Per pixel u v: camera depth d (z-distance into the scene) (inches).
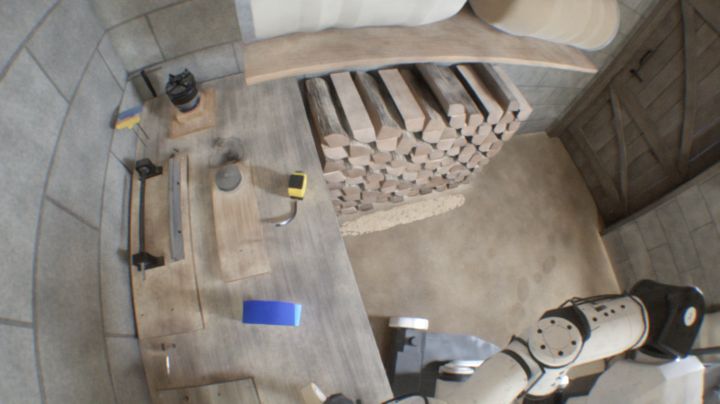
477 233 67.81
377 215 66.83
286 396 21.81
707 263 34.31
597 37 27.99
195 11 25.46
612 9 24.13
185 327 22.43
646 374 9.32
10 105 9.04
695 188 36.78
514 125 49.11
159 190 27.50
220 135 31.92
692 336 8.30
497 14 26.48
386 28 27.81
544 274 65.12
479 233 67.87
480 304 60.64
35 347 8.89
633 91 51.94
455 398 11.81
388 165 52.44
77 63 16.76
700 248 36.48
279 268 26.55
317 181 30.67
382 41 26.56
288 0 18.15
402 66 45.76
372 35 26.87
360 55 25.12
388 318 57.76
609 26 25.90
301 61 24.00
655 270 51.40
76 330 13.46
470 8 33.69
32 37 9.95
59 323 11.89
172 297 23.34
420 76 46.47
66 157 16.02
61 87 14.80
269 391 21.81
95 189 20.30
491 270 64.25
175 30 26.48
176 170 28.42
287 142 32.34
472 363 43.13
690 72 32.11
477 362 43.65
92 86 19.90
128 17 21.55
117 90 25.40
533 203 73.63
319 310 25.39
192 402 19.63
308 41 25.44
